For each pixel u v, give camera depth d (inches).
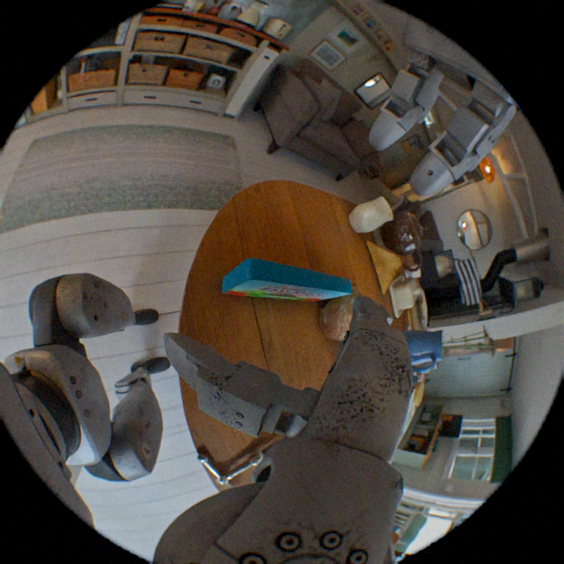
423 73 24.76
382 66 33.21
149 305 29.12
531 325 10.96
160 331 29.34
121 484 13.25
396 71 31.41
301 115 39.25
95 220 24.29
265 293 8.26
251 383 2.88
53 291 4.36
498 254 27.66
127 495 12.39
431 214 78.91
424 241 76.55
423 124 62.56
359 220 15.30
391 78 38.92
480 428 36.11
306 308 10.87
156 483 18.00
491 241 54.06
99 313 6.83
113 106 24.56
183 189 36.56
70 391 3.05
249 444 7.03
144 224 30.72
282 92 41.55
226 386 2.68
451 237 77.05
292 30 21.56
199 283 7.69
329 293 8.57
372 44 22.30
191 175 38.24
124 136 27.84
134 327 26.65
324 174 75.88
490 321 20.98
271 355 8.92
